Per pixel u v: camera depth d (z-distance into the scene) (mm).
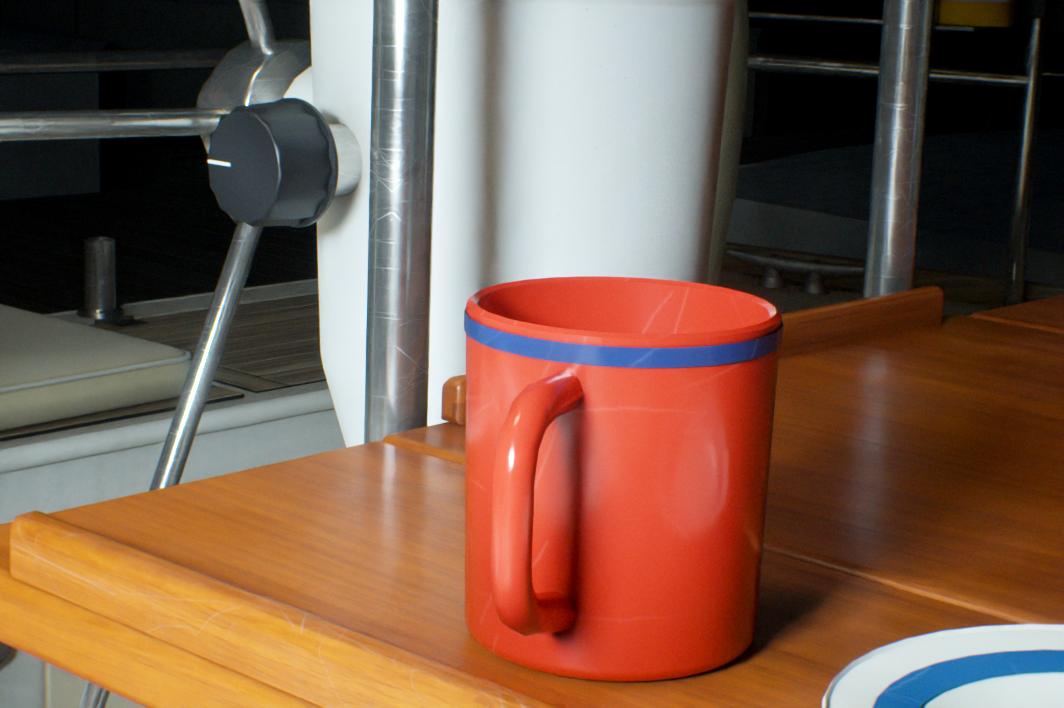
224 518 649
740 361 509
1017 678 504
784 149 11327
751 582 535
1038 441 786
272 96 1038
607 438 504
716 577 521
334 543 627
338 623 558
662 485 507
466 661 533
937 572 620
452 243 886
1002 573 622
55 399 1889
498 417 518
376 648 490
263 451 2059
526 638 522
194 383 1071
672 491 508
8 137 965
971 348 959
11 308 2163
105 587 555
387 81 758
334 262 932
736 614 530
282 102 888
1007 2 2500
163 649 539
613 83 874
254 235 1071
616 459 505
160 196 8561
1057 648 517
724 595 524
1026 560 636
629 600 513
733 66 1387
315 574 598
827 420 807
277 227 7864
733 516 521
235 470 2036
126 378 1953
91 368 1931
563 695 512
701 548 516
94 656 560
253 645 515
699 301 568
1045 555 642
